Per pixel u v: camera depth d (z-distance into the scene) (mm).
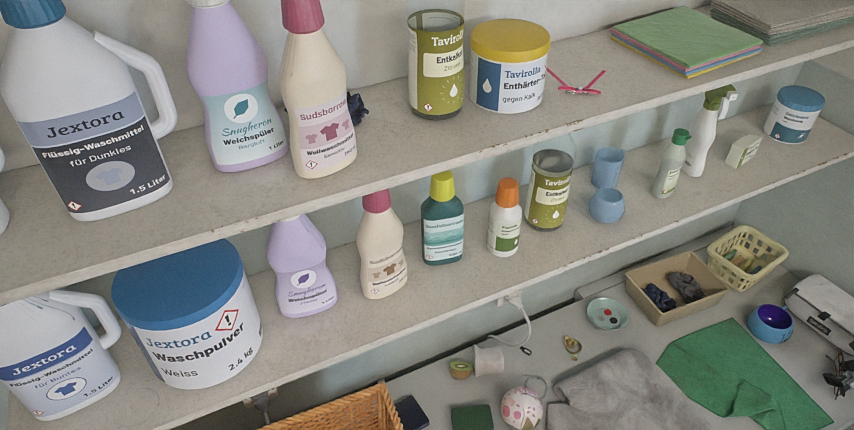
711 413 1401
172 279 863
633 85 966
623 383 1430
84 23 732
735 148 1328
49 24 584
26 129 622
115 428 872
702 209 1242
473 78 897
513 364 1509
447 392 1448
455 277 1098
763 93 1526
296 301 995
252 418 1380
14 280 644
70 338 817
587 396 1391
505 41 856
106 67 626
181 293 842
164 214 726
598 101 928
